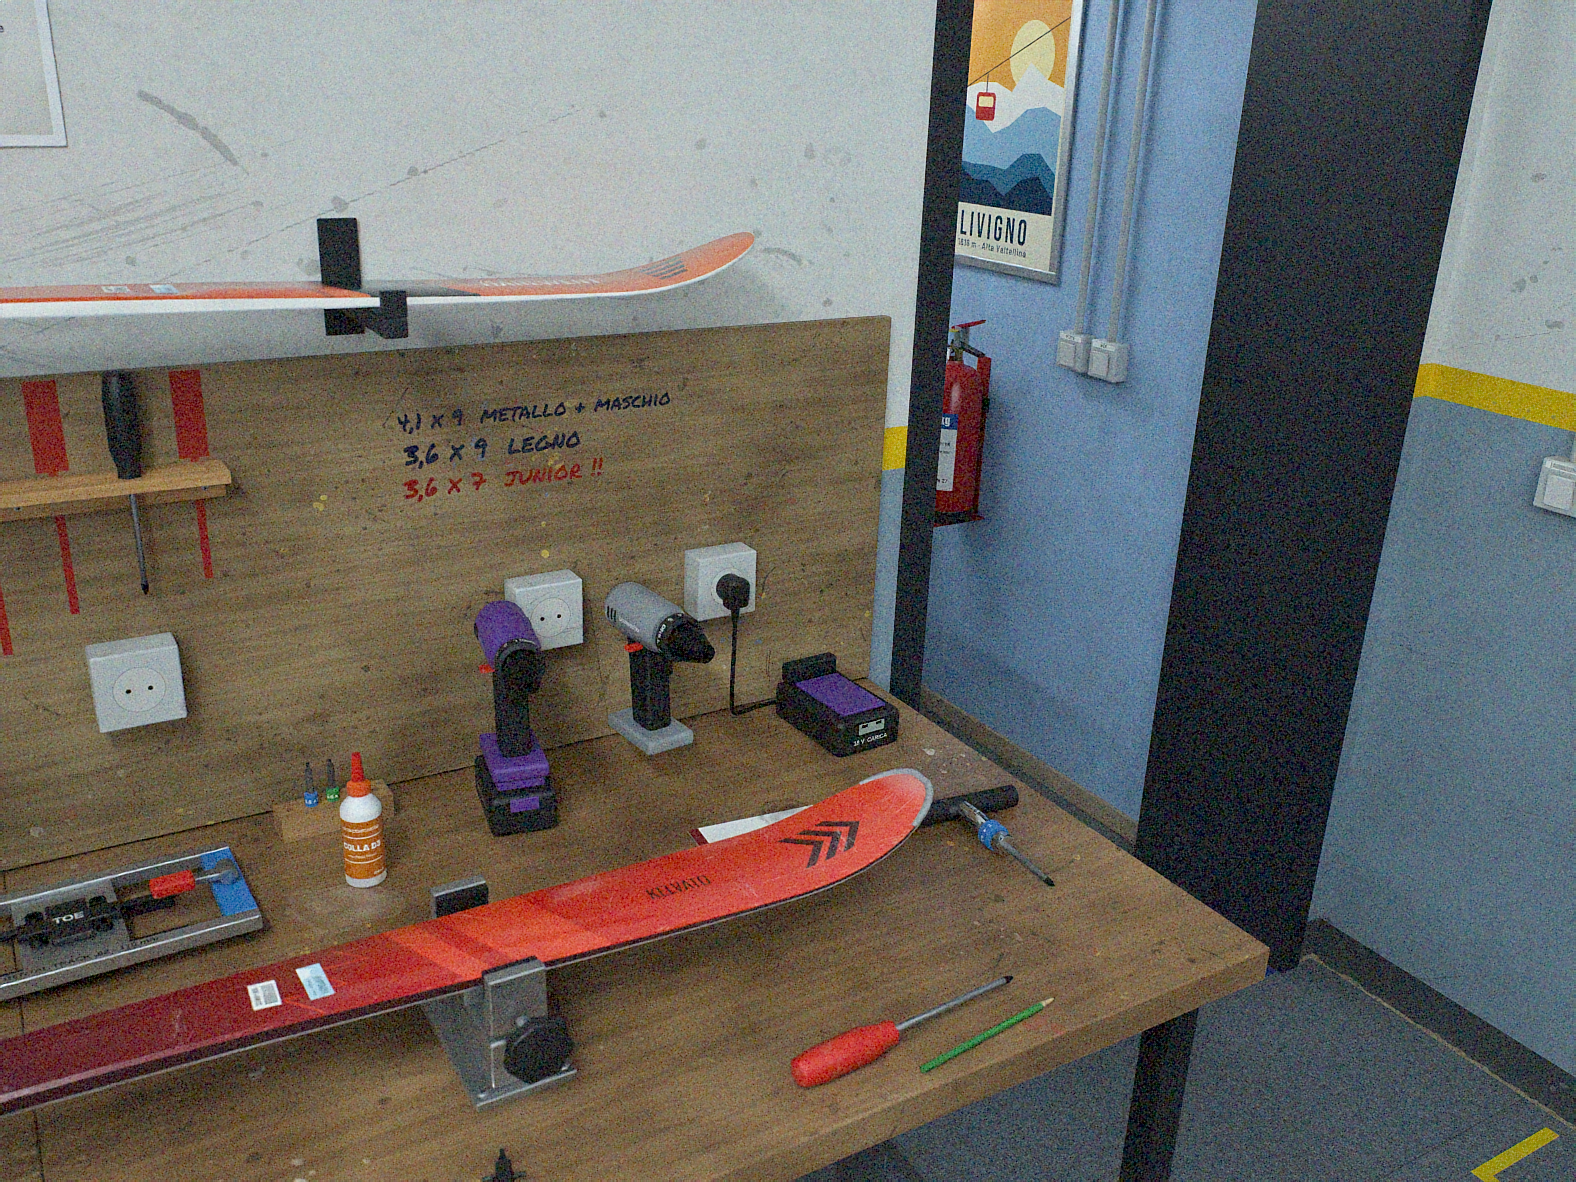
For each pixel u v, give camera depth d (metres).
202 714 1.510
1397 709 2.642
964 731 3.845
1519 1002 2.517
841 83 1.680
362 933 1.381
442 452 1.553
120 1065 1.037
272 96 1.363
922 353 1.866
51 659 1.411
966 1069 1.226
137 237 1.342
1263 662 2.774
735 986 1.324
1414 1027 2.716
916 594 2.002
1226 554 2.813
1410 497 2.547
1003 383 3.488
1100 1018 1.300
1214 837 2.965
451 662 1.644
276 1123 1.135
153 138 1.322
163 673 1.432
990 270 3.463
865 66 1.689
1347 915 2.821
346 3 1.370
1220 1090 2.527
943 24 1.717
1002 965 1.369
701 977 1.335
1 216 1.279
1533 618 2.379
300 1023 1.097
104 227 1.325
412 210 1.468
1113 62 3.005
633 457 1.680
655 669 1.610
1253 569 2.759
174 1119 1.135
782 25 1.616
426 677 1.634
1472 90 2.269
